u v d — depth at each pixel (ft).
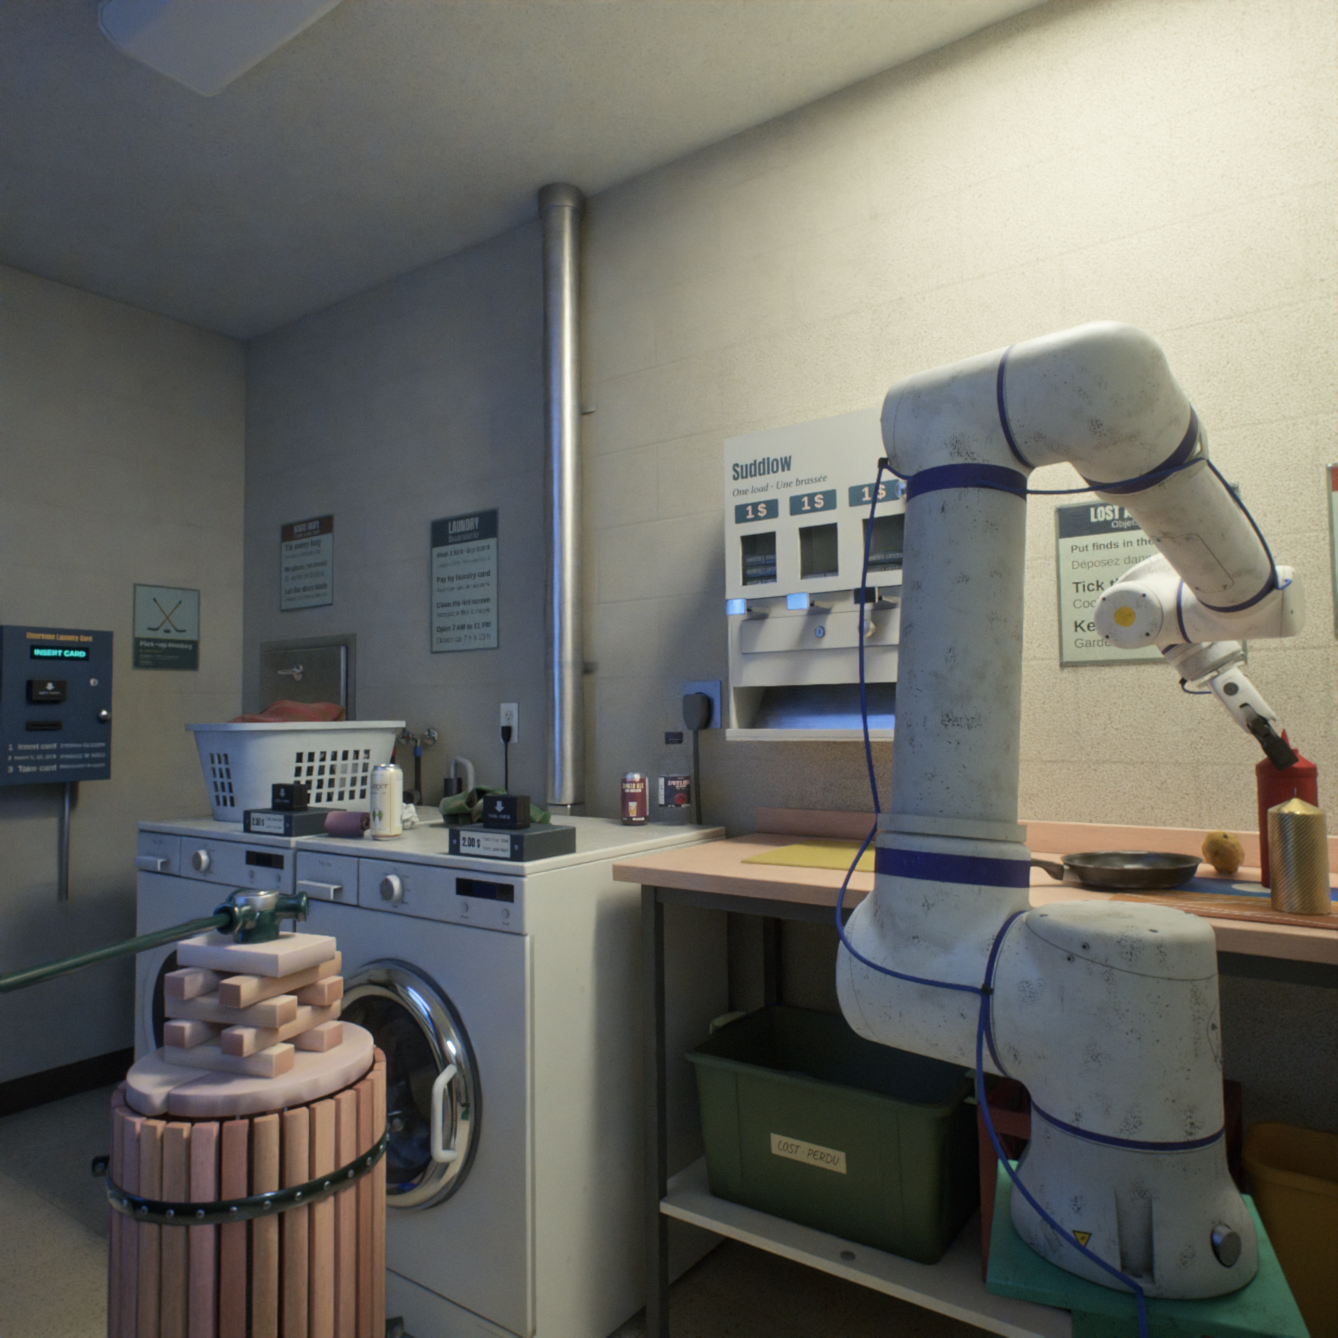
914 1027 3.091
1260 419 5.556
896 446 3.569
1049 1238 2.693
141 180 8.308
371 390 10.420
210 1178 3.835
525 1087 5.439
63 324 10.236
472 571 9.373
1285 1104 5.366
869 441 6.248
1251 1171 4.413
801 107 7.415
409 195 8.603
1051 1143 2.777
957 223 6.656
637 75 7.031
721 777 7.619
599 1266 5.865
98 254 9.611
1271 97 5.583
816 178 7.316
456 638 9.472
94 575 10.380
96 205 8.700
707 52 6.796
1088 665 6.053
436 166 8.156
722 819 7.600
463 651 9.409
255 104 7.304
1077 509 6.117
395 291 10.240
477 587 9.324
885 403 3.600
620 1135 6.079
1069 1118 2.721
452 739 9.467
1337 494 5.320
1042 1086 2.820
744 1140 5.721
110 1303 4.020
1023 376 3.210
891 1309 6.219
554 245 8.432
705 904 5.713
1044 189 6.318
